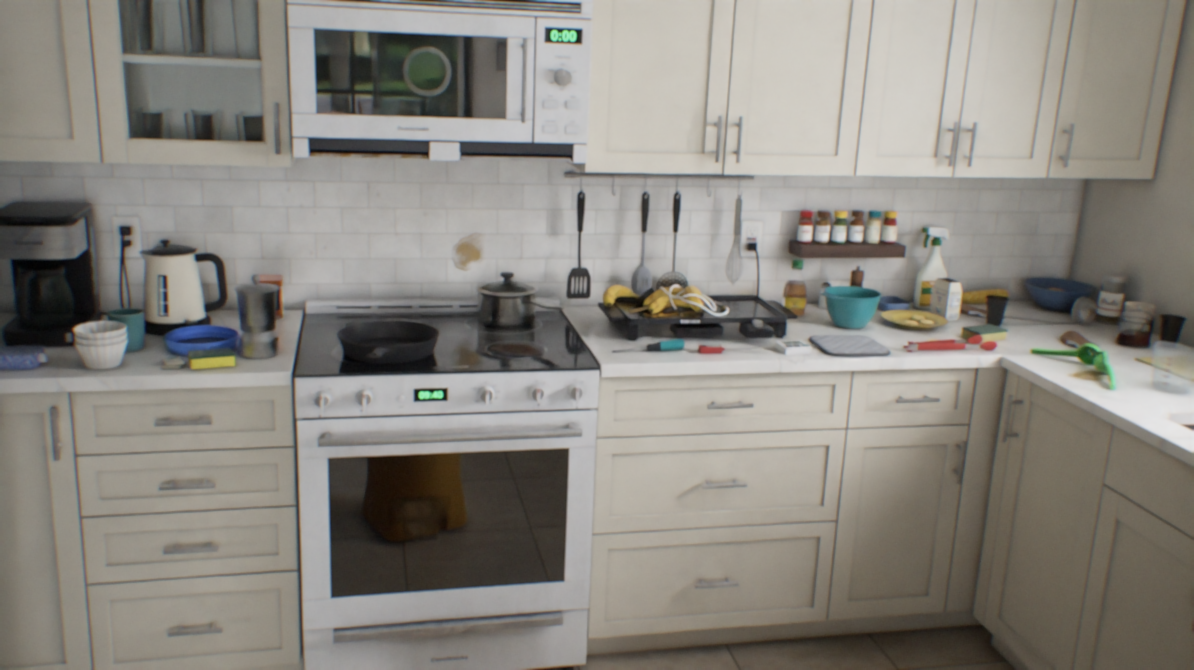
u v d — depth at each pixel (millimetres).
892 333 3238
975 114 3182
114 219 3052
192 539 2740
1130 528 2606
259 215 3135
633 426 2906
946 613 3386
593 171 2987
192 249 2929
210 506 2720
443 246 3271
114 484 2663
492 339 3000
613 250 3387
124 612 2754
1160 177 3338
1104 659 2709
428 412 2726
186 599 2779
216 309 2985
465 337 3008
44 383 2530
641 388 2882
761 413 2986
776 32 3000
